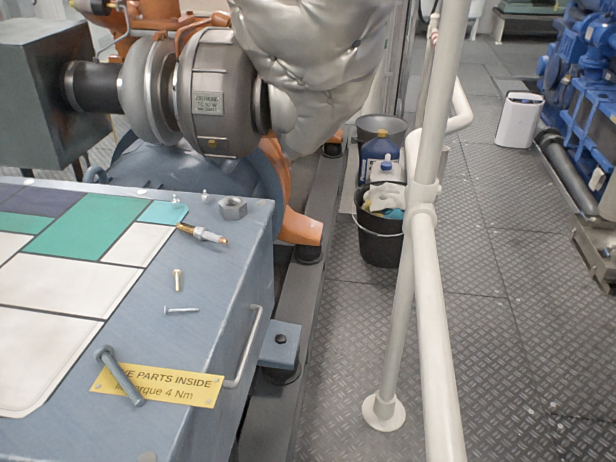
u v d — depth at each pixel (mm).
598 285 1812
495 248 2011
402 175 2553
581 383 1436
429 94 812
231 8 996
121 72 1106
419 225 859
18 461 324
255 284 565
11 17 2831
